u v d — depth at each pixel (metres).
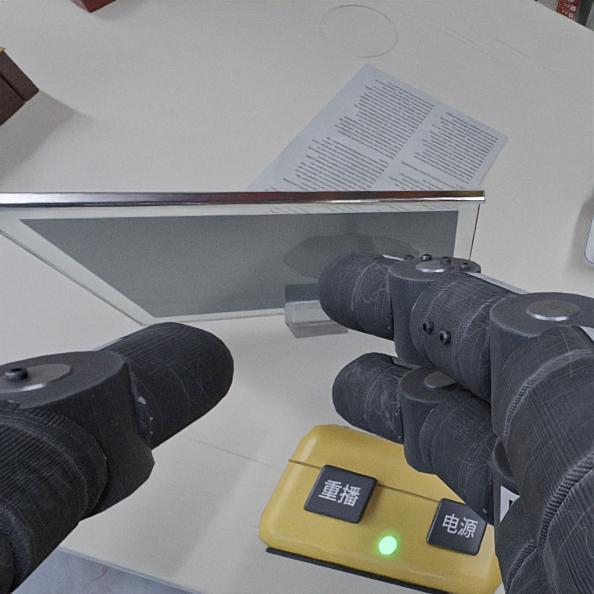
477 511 0.102
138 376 0.097
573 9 1.714
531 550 0.079
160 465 0.255
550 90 0.440
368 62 0.394
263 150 0.339
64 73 0.320
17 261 0.272
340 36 0.396
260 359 0.287
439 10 0.439
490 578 0.182
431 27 0.428
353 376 0.131
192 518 0.250
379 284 0.115
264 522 0.170
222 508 0.255
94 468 0.082
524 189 0.390
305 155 0.346
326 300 0.121
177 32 0.355
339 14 0.404
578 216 0.395
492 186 0.382
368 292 0.115
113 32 0.341
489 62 0.432
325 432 0.186
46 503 0.073
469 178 0.378
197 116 0.335
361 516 0.175
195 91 0.341
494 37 0.446
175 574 0.240
